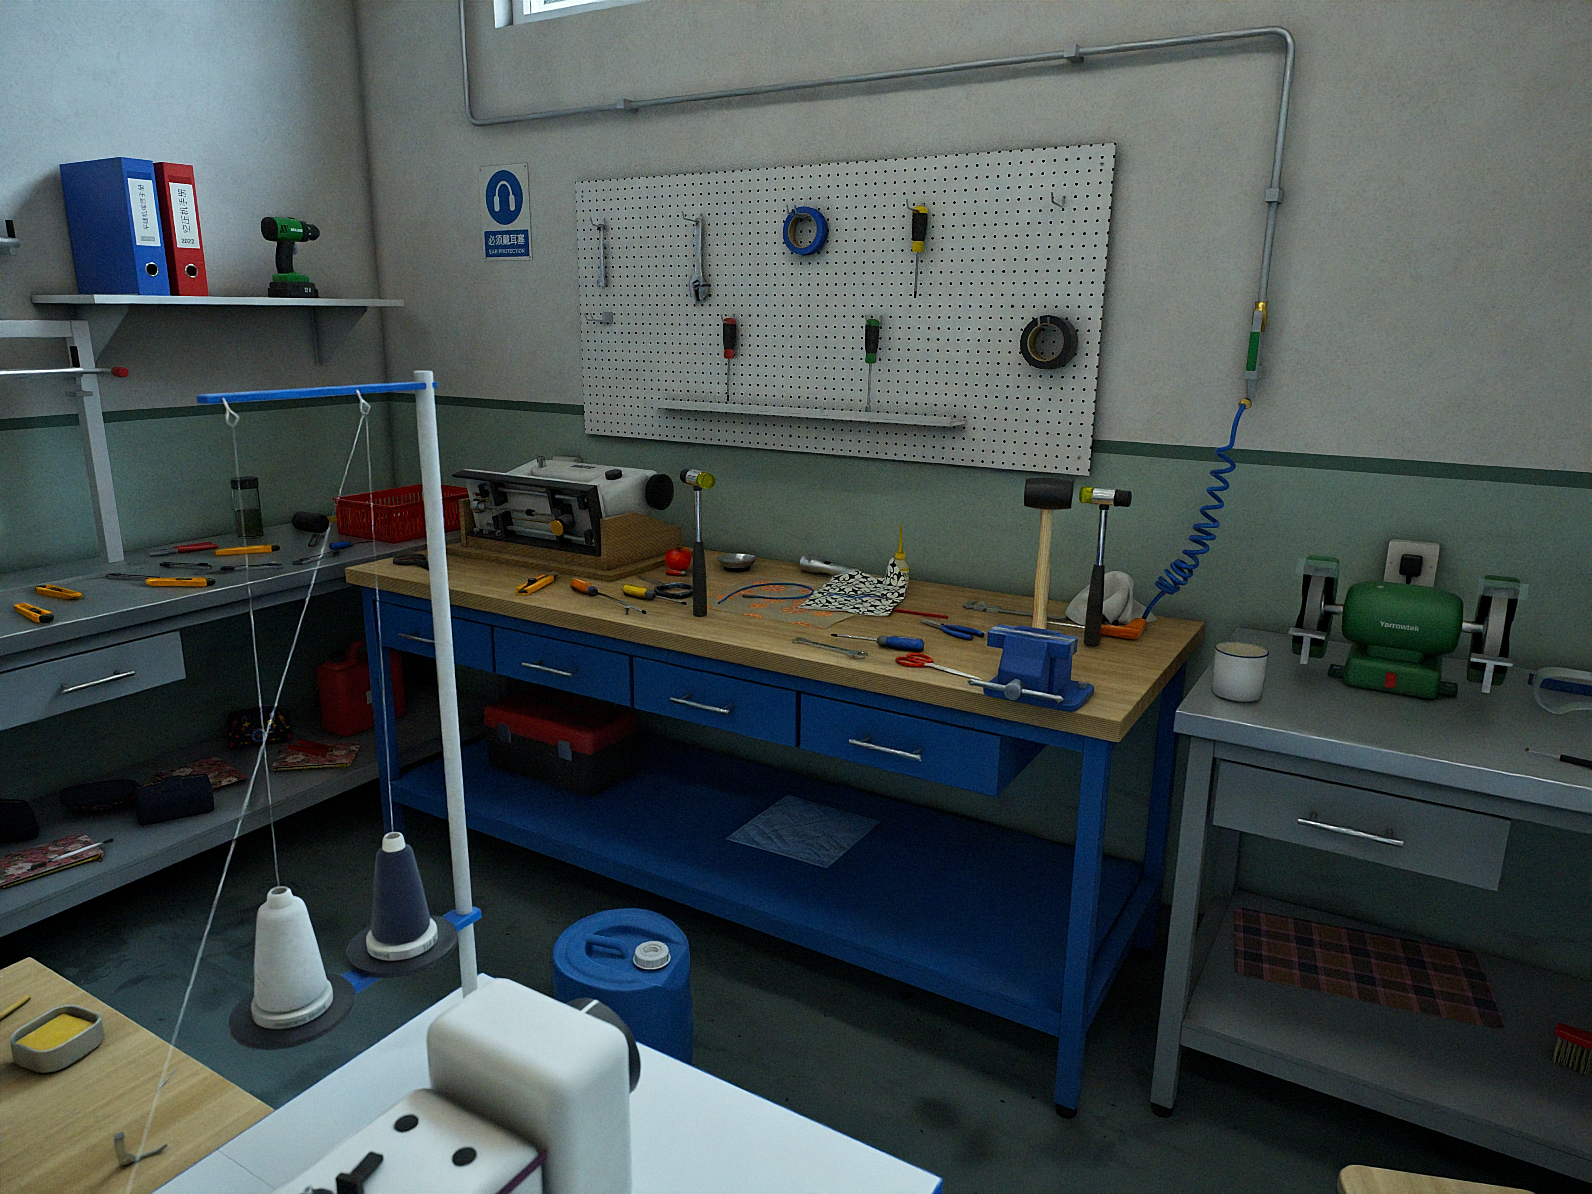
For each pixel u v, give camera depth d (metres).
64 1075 1.115
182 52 2.921
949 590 2.612
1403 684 1.900
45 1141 1.027
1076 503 2.474
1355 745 1.693
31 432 2.738
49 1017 1.170
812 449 2.784
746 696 2.220
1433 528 2.111
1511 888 2.173
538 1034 0.709
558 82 2.989
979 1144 1.967
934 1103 2.068
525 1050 0.694
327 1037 2.242
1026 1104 2.067
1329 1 2.017
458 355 3.420
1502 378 2.001
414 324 3.495
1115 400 2.379
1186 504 2.346
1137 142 2.243
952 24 2.391
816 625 2.308
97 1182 0.979
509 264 3.226
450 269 3.358
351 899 2.766
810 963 2.509
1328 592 2.083
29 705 2.278
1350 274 2.093
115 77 2.789
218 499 3.183
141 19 2.822
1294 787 1.781
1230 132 2.150
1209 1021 1.968
